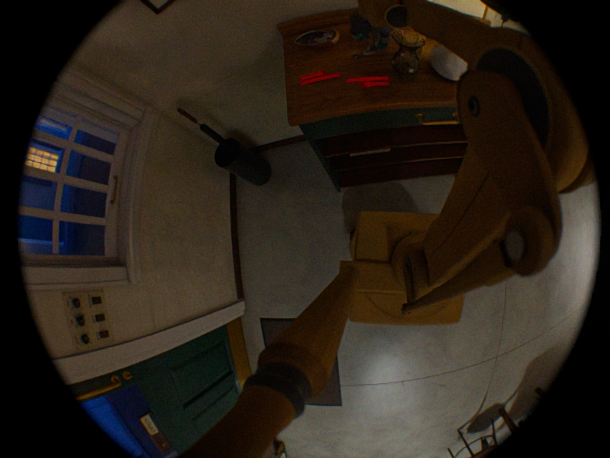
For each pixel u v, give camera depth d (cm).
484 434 78.1
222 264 145.9
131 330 64.1
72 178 48.4
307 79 56.2
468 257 17.5
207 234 134.4
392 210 139.1
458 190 17.8
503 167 6.4
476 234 15.1
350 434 124.9
